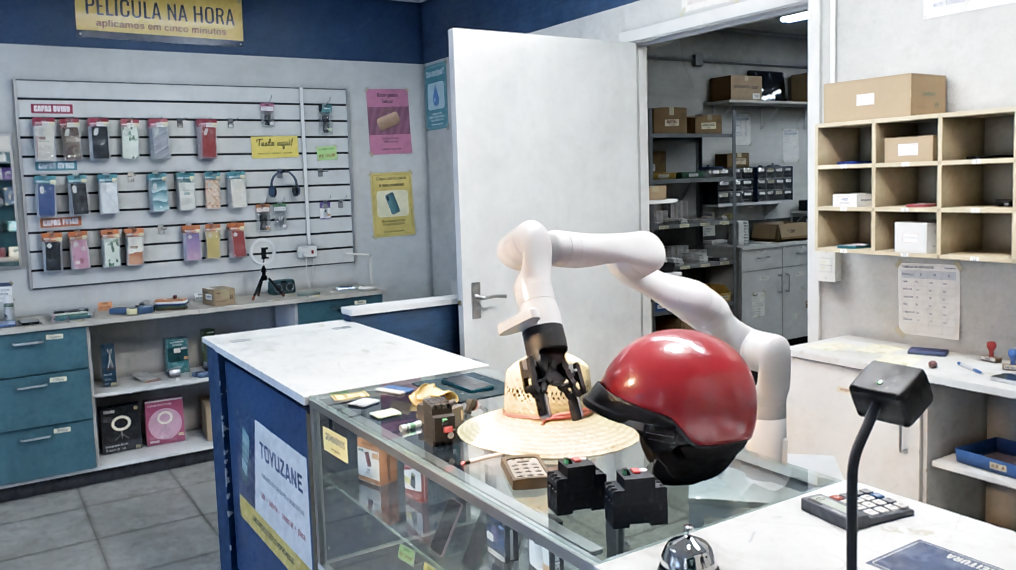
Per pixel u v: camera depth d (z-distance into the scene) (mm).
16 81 4391
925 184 2753
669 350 1466
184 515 3923
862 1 2904
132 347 4776
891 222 2711
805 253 7121
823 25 3040
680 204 6815
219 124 4951
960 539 1235
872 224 2672
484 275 3500
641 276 1748
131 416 4621
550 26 4422
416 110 5646
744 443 1491
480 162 3458
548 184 3653
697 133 6560
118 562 3447
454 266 5497
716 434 1432
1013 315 2560
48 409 4191
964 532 1258
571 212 3731
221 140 4963
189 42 4850
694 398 1424
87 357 4283
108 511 4004
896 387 1000
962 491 2587
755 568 1165
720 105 7150
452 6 5266
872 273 2950
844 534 1264
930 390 1013
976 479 2626
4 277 4432
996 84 2551
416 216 5693
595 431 1727
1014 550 1194
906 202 2748
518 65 3532
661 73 6782
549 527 1346
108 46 4629
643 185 3998
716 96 7010
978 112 2369
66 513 3997
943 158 2473
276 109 5125
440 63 5447
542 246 1528
